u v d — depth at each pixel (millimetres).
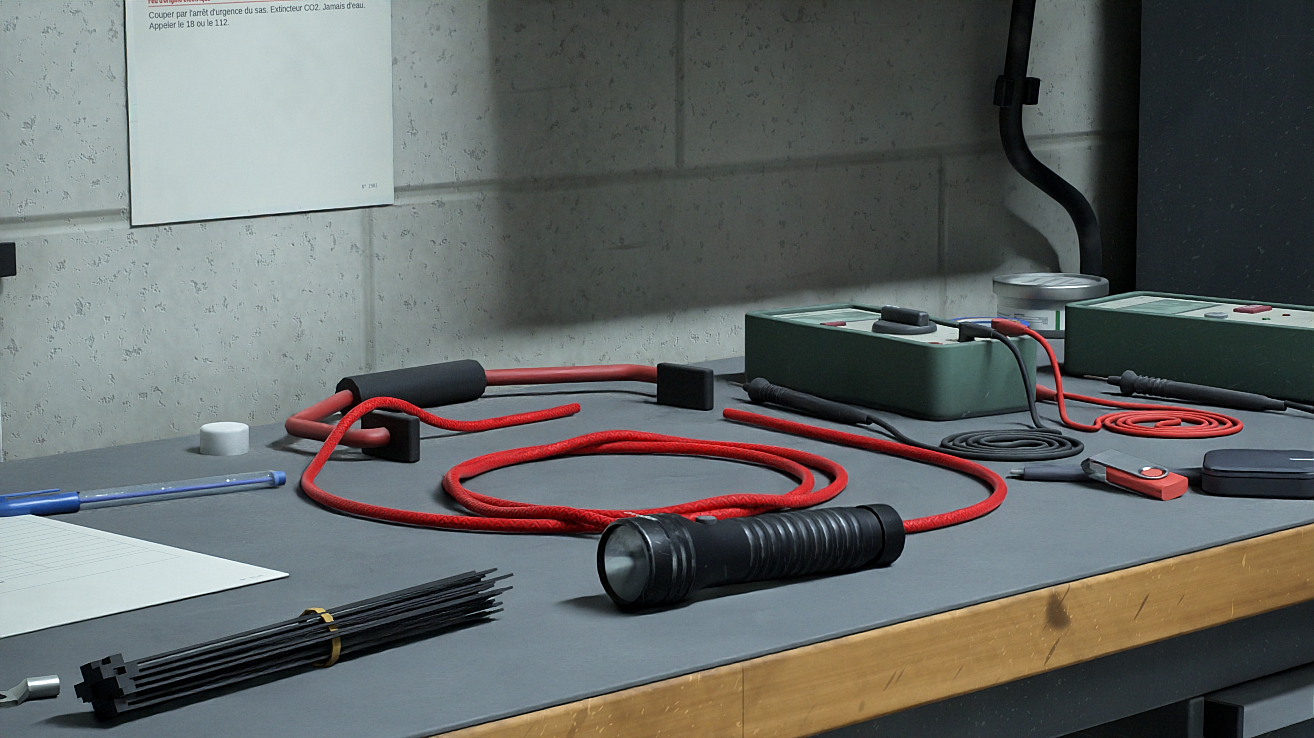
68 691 1074
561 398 1729
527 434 1608
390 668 1106
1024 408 1676
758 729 1134
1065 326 1802
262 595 1226
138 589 1230
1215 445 1569
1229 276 2048
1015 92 2011
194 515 1391
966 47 2034
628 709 1085
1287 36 1993
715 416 1664
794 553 1234
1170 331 1751
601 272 1824
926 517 1349
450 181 1734
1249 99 2021
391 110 1696
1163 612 1304
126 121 1577
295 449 1564
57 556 1294
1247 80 2020
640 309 1850
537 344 1794
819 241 1955
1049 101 2102
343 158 1676
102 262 1576
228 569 1267
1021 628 1237
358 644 1143
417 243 1722
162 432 1615
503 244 1767
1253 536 1349
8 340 1542
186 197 1606
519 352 1785
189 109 1601
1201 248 2063
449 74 1725
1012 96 2006
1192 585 1317
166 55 1587
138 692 1034
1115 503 1414
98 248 1574
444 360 1746
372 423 1539
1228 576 1335
